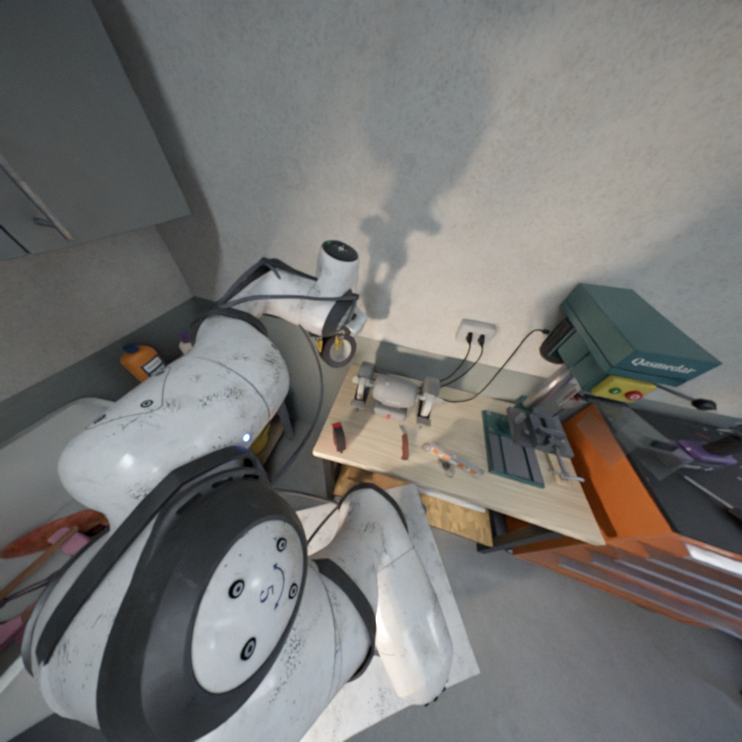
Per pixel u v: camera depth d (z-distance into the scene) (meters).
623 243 0.678
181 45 0.637
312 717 0.219
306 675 0.213
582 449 1.034
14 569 0.817
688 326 0.788
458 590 1.313
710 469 0.841
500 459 0.937
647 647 1.290
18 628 0.722
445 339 1.013
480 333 0.906
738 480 0.857
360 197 0.733
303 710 0.209
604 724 1.130
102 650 0.136
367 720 0.531
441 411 1.102
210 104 0.689
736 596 0.868
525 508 0.856
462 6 0.505
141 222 0.645
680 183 0.595
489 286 0.821
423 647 0.329
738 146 0.555
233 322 0.291
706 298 0.732
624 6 0.480
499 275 0.790
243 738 0.180
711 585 0.876
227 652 0.133
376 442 0.964
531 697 1.137
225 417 0.210
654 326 0.600
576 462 1.047
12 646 0.727
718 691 1.246
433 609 0.356
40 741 1.011
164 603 0.129
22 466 0.805
